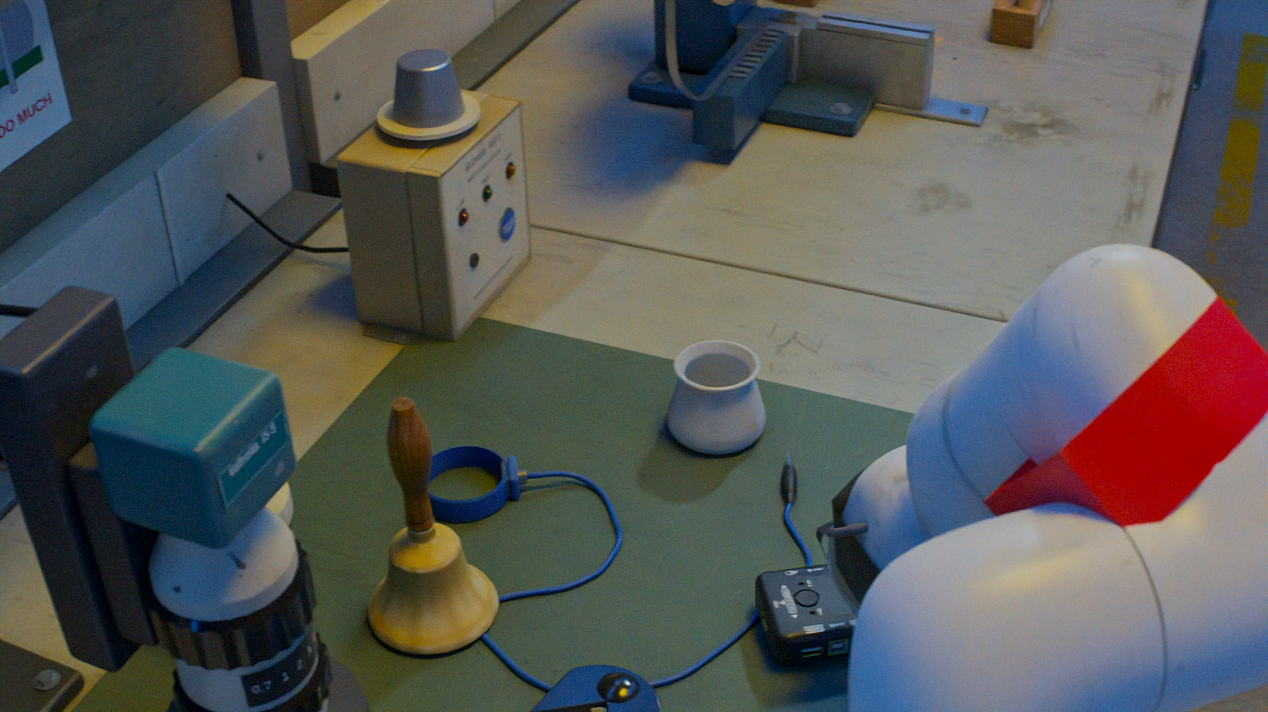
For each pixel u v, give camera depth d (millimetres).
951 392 626
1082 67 1619
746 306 1251
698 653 934
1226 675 481
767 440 1103
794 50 1528
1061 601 464
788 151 1468
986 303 1247
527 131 1515
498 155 1216
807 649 912
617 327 1230
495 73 1631
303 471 1086
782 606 925
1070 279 533
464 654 938
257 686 615
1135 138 1483
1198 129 3464
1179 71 1612
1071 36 1687
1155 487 486
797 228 1350
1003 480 589
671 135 1501
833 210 1375
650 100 1556
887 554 719
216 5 1310
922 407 663
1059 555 474
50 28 1124
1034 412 544
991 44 1669
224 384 569
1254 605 476
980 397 584
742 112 1430
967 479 611
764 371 1177
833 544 799
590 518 1039
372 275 1210
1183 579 472
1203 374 500
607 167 1450
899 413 1125
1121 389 507
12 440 577
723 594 976
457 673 925
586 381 1167
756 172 1435
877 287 1270
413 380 1173
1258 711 2034
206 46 1310
